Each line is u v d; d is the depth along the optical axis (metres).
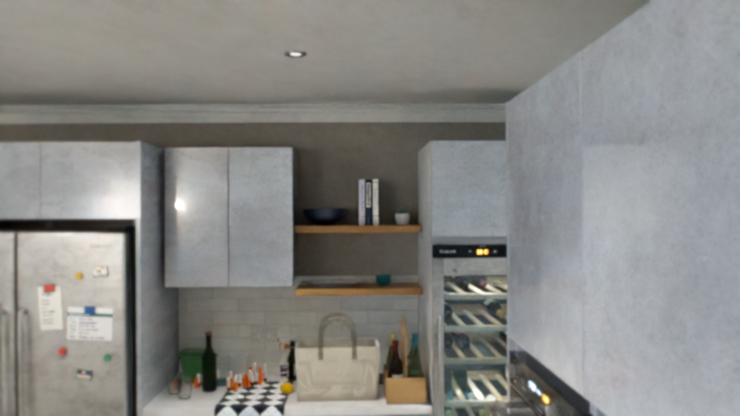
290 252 3.286
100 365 2.866
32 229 3.355
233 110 3.579
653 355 0.950
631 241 1.027
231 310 3.605
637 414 1.003
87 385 2.863
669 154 0.900
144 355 3.003
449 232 3.029
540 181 1.529
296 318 3.613
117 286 2.873
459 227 3.030
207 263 3.274
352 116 3.624
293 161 3.366
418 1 1.805
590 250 1.207
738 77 0.734
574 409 1.293
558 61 2.535
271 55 2.421
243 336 3.604
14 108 3.503
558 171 1.394
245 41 2.219
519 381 1.726
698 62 0.820
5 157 2.979
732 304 0.748
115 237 2.875
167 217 3.272
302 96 3.289
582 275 1.251
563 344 1.363
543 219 1.506
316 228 3.372
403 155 3.650
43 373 2.859
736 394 0.739
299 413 2.982
